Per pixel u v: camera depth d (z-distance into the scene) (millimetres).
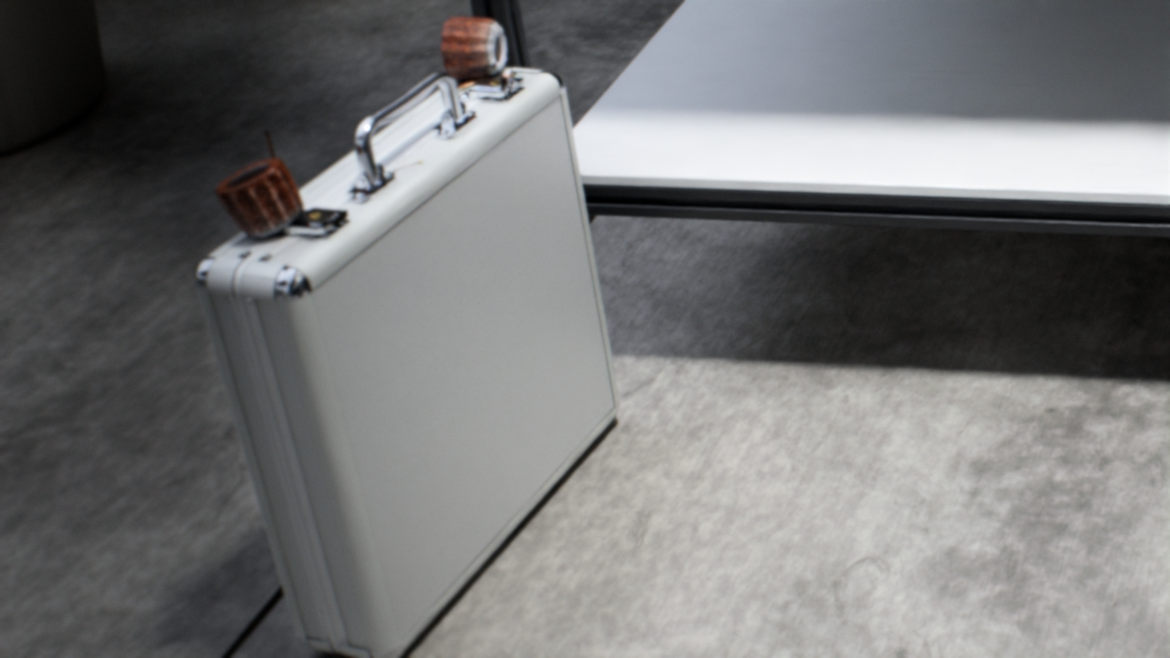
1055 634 1616
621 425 1928
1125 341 2017
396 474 1579
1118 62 2066
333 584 1576
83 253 2316
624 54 2770
